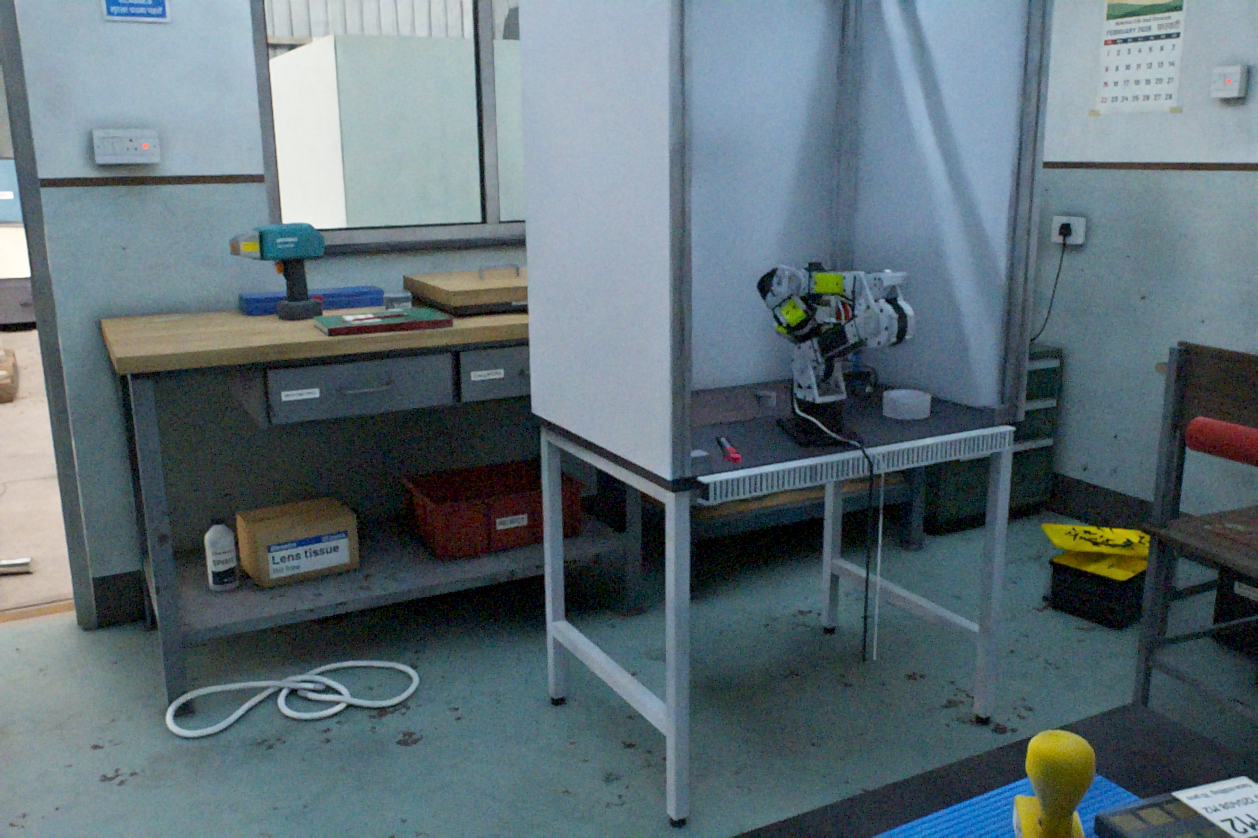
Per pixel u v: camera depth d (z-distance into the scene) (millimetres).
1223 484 3386
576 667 2836
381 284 3275
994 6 2307
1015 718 2561
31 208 2825
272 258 2775
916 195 2573
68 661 2899
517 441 3581
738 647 2940
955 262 2490
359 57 3638
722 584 3365
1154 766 609
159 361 2419
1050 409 3853
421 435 3426
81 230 2885
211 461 3153
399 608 3213
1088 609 3072
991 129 2353
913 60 2530
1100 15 3578
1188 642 2941
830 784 2304
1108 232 3647
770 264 2728
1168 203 3441
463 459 3507
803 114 2686
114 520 3065
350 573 2939
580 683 2751
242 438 3180
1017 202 2275
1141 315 3573
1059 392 3904
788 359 2812
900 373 2694
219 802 2263
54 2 2756
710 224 2624
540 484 3432
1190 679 2406
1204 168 3321
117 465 3040
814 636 3001
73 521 3020
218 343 2533
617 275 2057
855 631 3029
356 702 2623
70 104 2816
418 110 3759
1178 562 3503
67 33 2782
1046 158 3836
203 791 2303
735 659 2871
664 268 1902
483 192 3411
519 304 2945
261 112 3060
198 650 2955
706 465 2010
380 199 3763
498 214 3434
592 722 2563
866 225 2738
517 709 2626
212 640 3015
